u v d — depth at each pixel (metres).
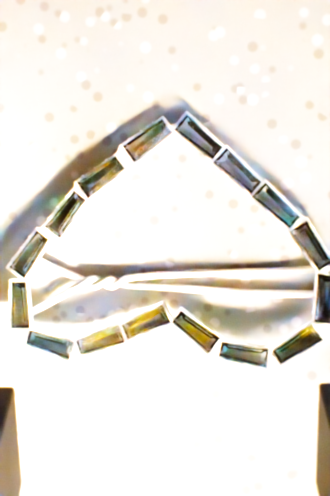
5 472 0.126
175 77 0.181
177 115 0.182
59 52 0.184
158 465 0.193
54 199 0.188
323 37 0.176
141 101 0.183
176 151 0.183
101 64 0.183
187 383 0.190
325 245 0.182
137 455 0.194
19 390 0.195
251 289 0.185
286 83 0.179
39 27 0.184
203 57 0.180
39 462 0.197
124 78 0.183
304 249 0.180
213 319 0.187
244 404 0.189
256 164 0.182
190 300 0.187
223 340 0.183
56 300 0.189
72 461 0.196
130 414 0.193
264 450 0.190
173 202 0.185
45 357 0.193
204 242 0.185
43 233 0.186
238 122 0.181
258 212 0.183
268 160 0.181
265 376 0.188
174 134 0.183
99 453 0.195
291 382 0.187
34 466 0.197
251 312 0.186
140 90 0.183
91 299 0.190
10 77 0.186
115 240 0.188
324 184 0.180
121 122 0.184
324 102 0.178
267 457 0.190
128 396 0.192
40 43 0.184
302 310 0.185
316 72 0.178
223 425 0.190
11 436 0.130
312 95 0.178
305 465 0.189
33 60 0.185
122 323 0.186
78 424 0.195
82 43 0.183
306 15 0.176
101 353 0.192
